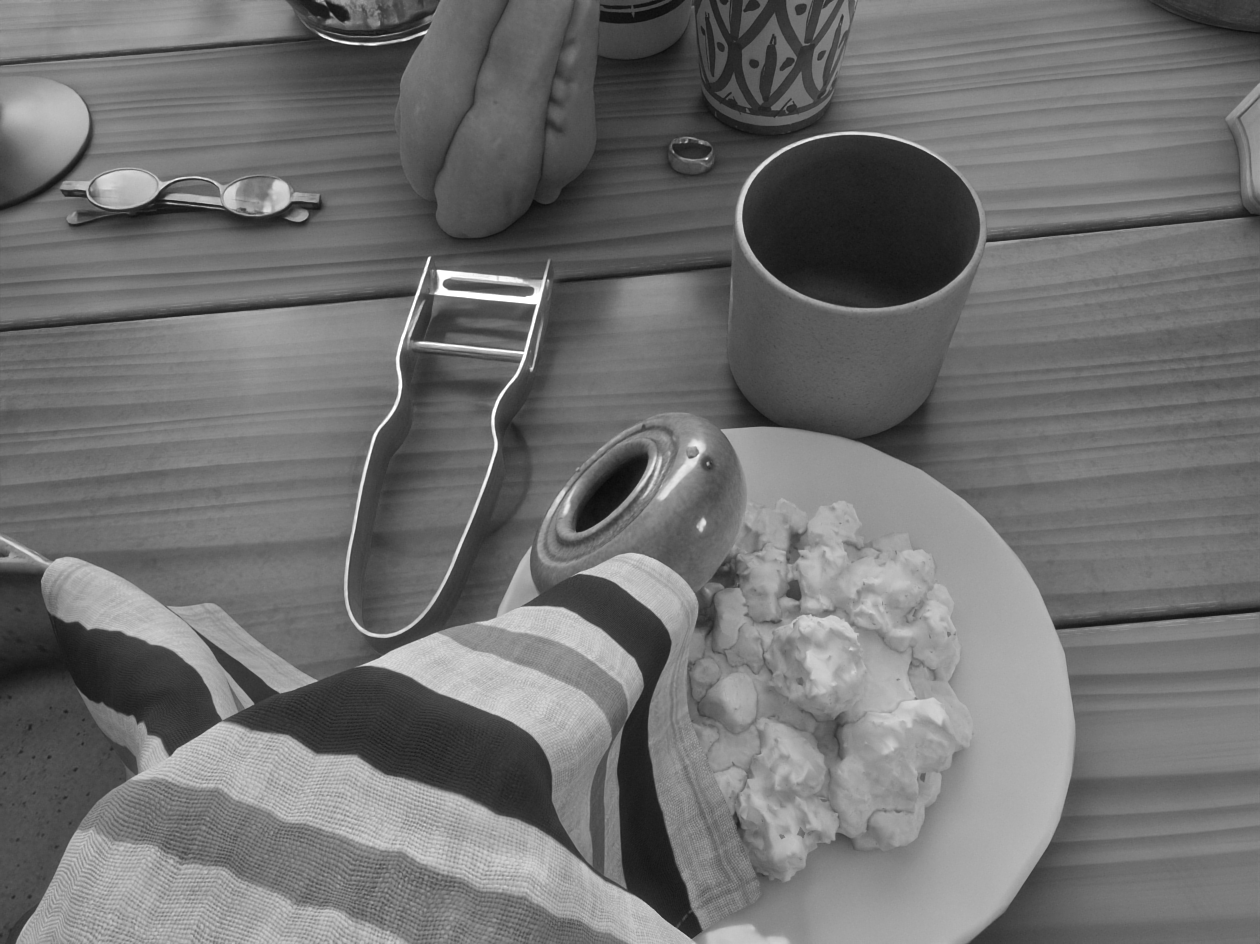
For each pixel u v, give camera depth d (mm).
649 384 398
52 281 439
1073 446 376
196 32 521
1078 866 303
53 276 440
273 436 394
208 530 375
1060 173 444
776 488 359
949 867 292
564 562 297
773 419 376
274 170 467
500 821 179
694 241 434
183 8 531
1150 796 312
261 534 373
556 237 439
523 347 410
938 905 285
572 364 405
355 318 422
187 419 400
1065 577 350
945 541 342
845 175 366
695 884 284
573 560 294
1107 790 314
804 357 336
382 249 440
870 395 348
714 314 414
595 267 429
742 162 456
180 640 268
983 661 324
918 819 290
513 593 334
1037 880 302
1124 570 350
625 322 414
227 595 361
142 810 184
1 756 326
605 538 290
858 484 354
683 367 402
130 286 436
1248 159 433
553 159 411
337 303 427
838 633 289
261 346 417
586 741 210
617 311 417
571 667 223
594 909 183
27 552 298
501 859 175
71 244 449
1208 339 397
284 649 350
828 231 391
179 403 404
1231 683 329
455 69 388
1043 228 429
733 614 313
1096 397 386
